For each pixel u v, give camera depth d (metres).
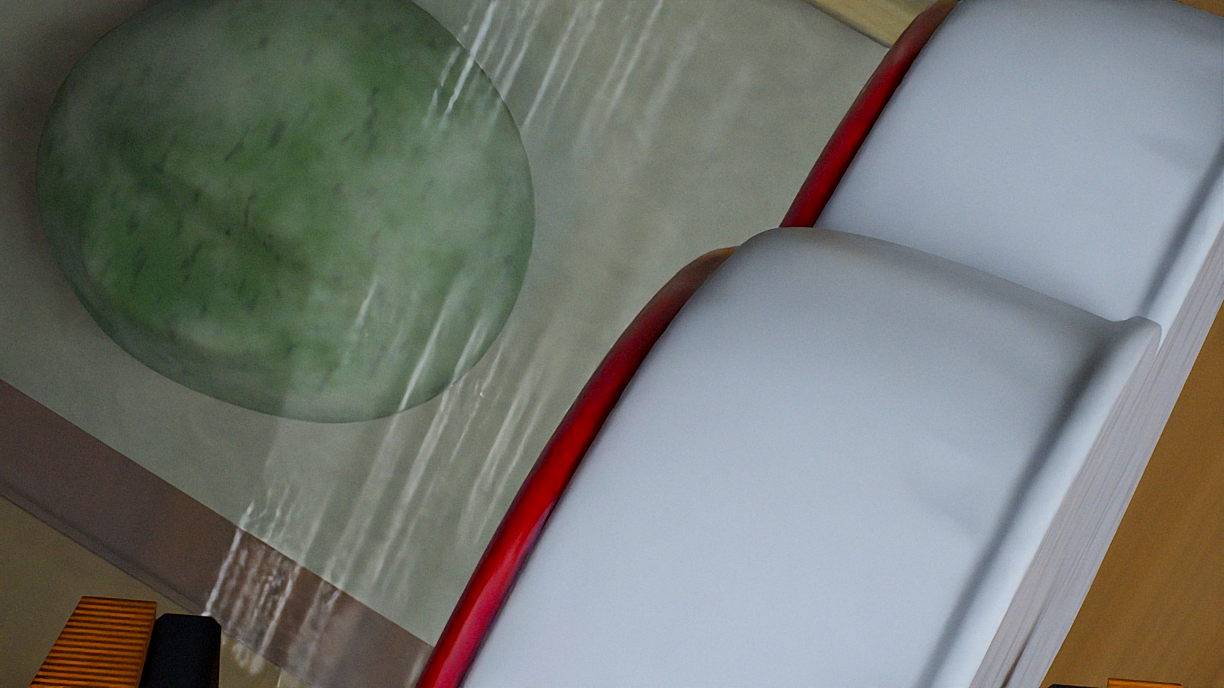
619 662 0.081
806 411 0.084
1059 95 0.106
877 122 0.106
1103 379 0.086
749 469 0.083
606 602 0.082
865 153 0.105
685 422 0.084
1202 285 0.117
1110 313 0.101
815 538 0.082
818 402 0.084
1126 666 0.412
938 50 0.108
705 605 0.081
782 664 0.081
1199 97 0.107
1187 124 0.106
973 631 0.080
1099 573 0.409
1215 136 0.106
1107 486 0.117
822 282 0.089
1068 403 0.086
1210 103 0.107
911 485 0.083
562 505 0.083
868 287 0.089
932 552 0.082
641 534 0.082
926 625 0.081
